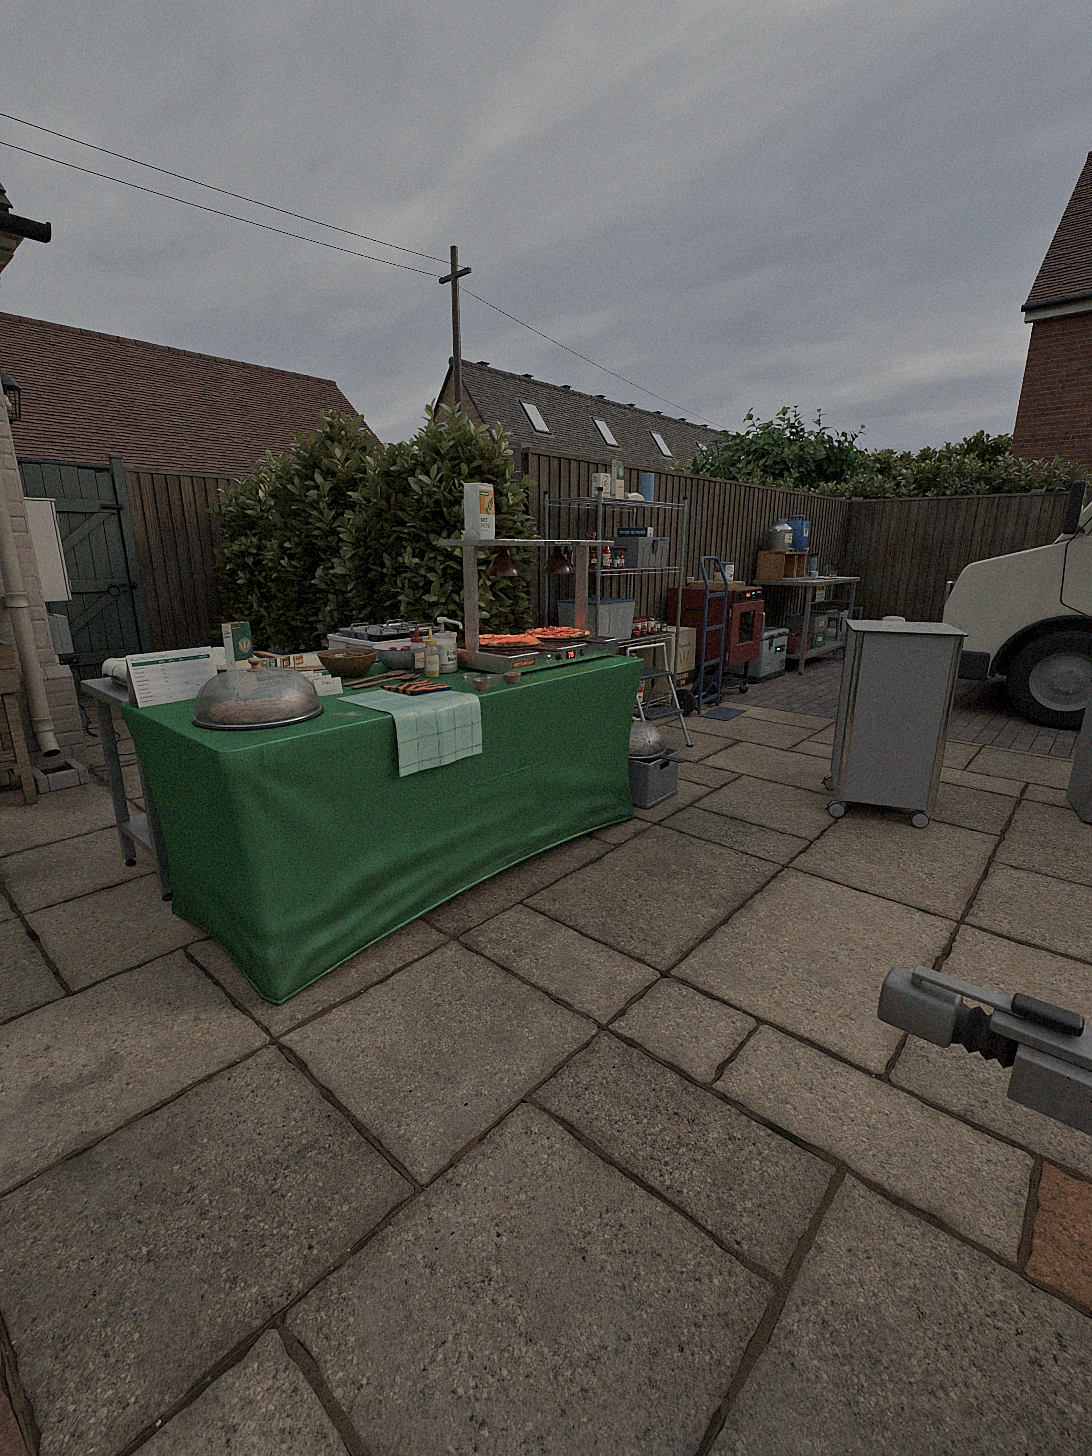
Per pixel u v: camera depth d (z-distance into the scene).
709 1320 1.061
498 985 1.867
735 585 5.186
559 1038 1.667
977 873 2.518
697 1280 1.118
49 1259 1.148
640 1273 1.129
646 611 5.252
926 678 2.760
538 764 2.451
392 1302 1.084
